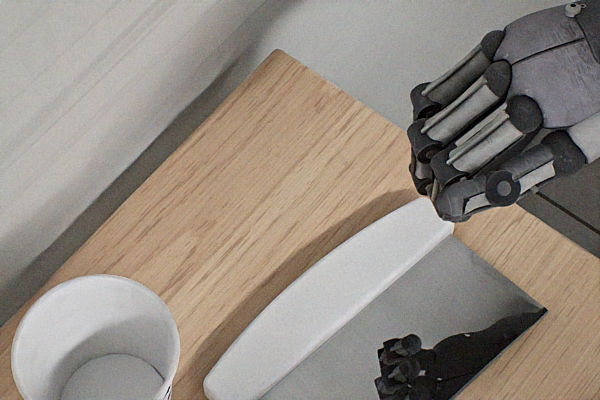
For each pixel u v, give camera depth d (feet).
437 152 1.811
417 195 2.352
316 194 2.354
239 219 2.331
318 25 2.805
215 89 2.568
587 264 2.287
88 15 2.038
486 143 1.744
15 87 1.987
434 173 1.798
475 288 2.237
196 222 2.328
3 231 2.209
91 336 2.132
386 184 2.362
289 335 2.173
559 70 1.713
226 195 2.353
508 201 1.727
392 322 2.208
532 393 2.177
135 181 2.513
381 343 2.191
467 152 1.757
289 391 2.152
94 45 2.104
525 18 1.780
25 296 2.413
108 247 2.306
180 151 2.396
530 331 2.229
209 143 2.404
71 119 2.179
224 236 2.315
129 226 2.325
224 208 2.341
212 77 2.526
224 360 2.153
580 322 2.236
